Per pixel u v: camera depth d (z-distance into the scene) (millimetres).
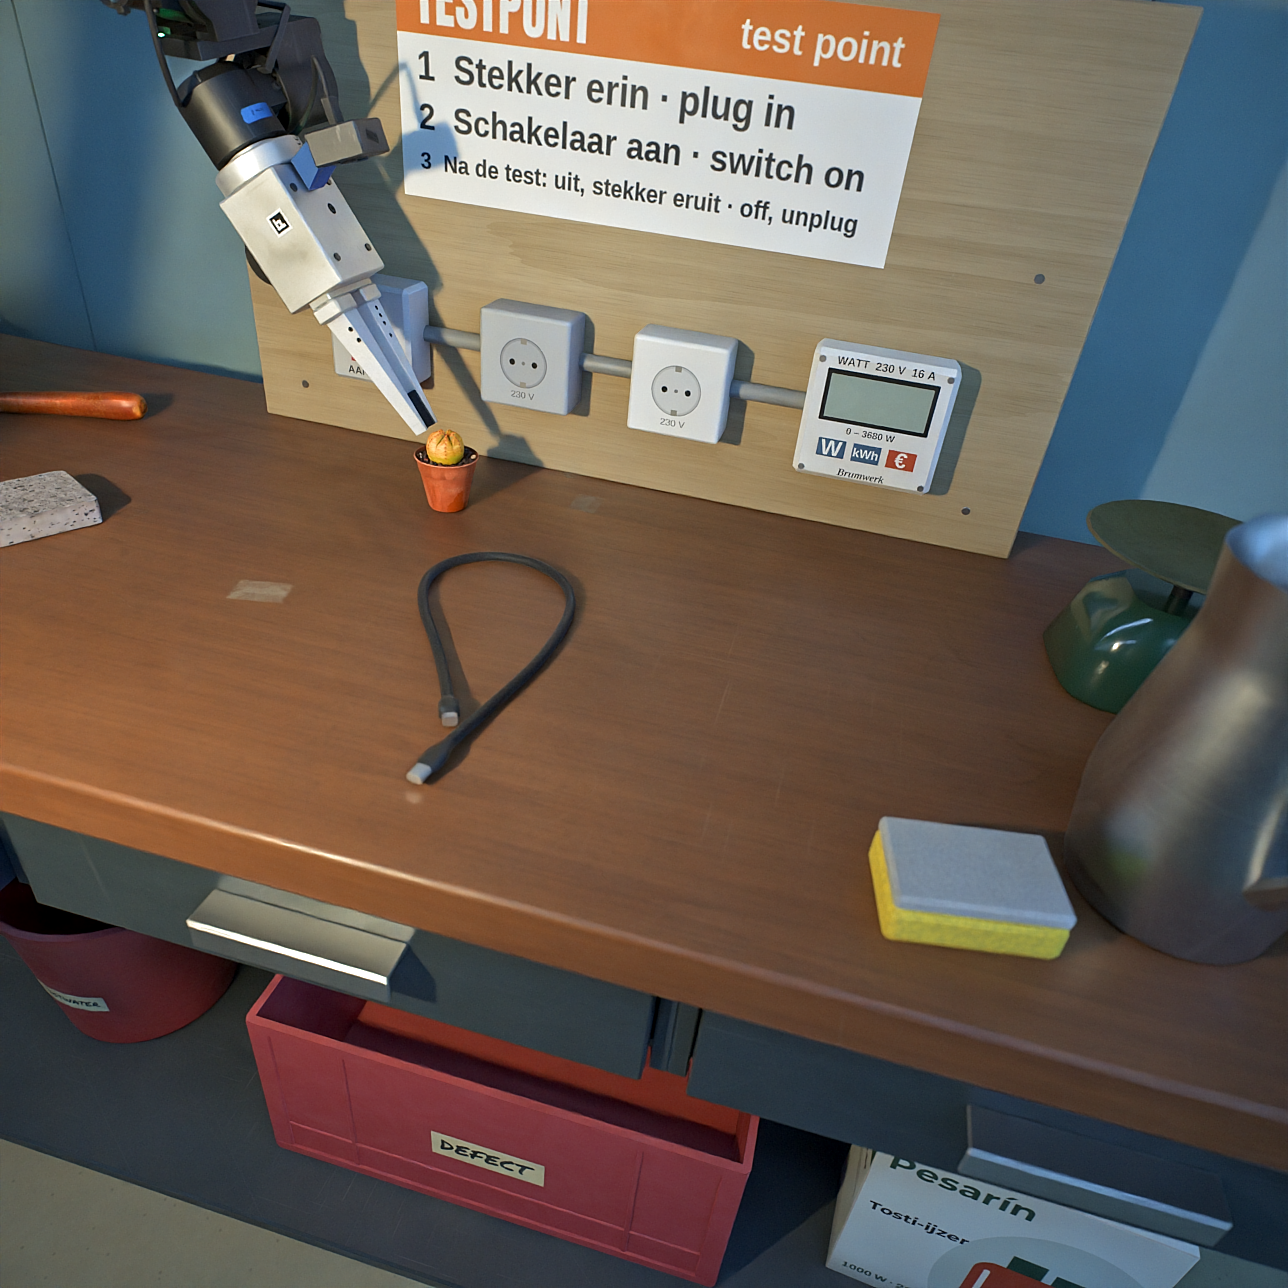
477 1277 917
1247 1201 470
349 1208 957
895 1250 901
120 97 1066
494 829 485
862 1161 902
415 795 500
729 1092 529
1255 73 812
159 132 1077
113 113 1078
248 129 649
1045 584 800
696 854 486
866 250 726
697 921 448
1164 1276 786
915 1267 904
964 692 643
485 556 722
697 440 797
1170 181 868
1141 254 905
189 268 1159
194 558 684
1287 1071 413
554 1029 538
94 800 481
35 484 711
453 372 866
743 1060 510
